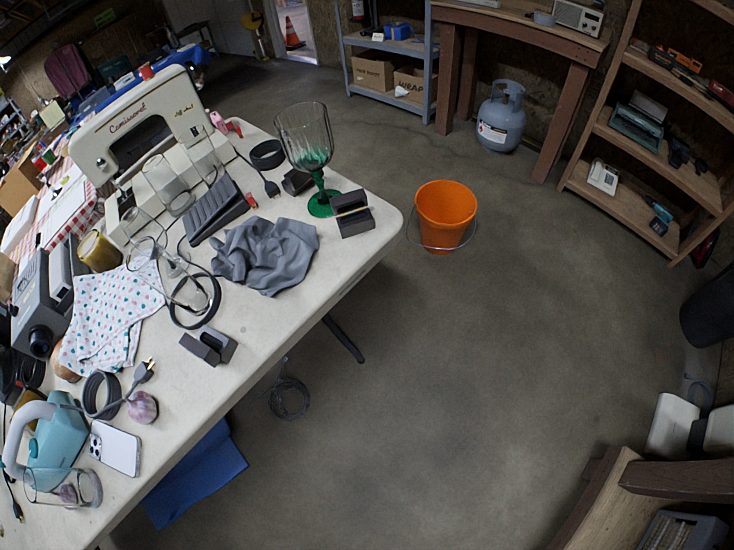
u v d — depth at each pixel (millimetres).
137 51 4740
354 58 1939
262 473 844
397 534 729
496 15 996
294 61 2946
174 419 325
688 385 886
